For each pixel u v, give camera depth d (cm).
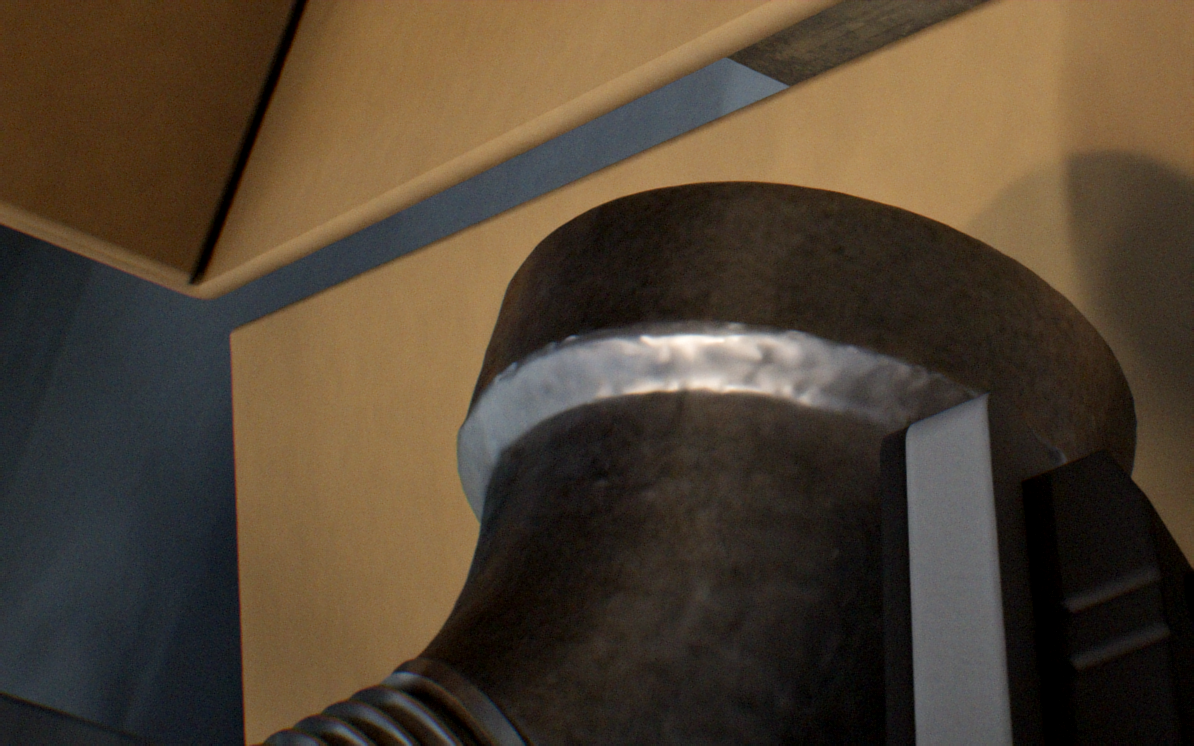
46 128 40.7
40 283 181.9
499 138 31.1
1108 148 21.5
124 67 41.4
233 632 108.2
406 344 35.2
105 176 40.9
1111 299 21.4
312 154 38.6
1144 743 13.2
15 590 147.8
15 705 67.8
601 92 28.7
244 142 42.1
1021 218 22.6
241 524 41.1
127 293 155.0
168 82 41.7
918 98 24.1
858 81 25.1
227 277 40.3
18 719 67.8
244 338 41.3
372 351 36.3
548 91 30.2
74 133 40.9
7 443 168.1
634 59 28.1
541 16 31.6
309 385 38.5
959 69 23.5
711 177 27.6
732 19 26.1
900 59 24.4
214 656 109.1
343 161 36.9
